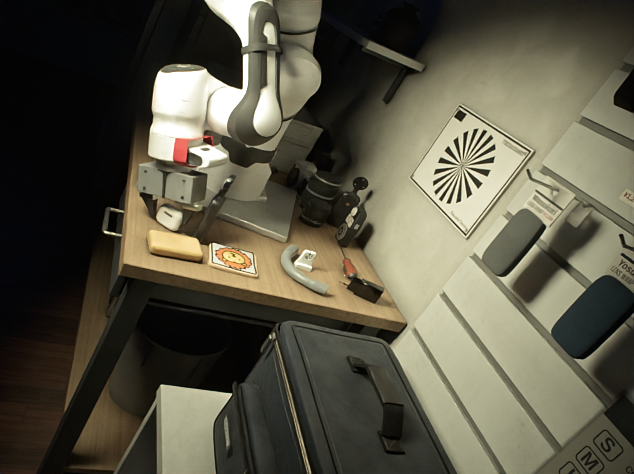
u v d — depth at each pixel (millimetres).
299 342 919
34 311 1855
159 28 2373
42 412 1530
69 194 2617
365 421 810
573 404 754
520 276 905
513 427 825
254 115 968
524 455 794
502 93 1131
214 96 1014
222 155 1019
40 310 1871
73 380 1445
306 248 1272
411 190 1306
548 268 861
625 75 851
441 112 1300
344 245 1358
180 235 1044
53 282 2023
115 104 2514
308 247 1281
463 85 1258
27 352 1692
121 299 1019
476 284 986
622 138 831
